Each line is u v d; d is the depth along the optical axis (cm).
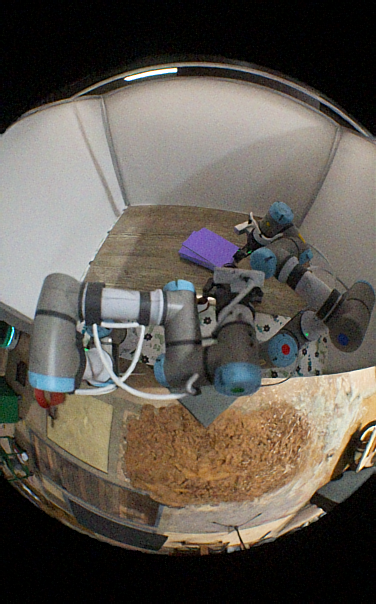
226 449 94.9
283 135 33.3
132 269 69.5
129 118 34.9
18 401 95.0
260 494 60.7
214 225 81.8
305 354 52.4
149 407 113.2
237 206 85.8
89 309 19.7
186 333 23.7
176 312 25.0
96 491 59.0
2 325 105.9
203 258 66.6
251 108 24.5
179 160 62.6
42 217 35.2
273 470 76.3
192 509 57.5
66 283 18.5
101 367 29.3
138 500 61.9
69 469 68.4
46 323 14.9
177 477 81.4
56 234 45.7
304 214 72.4
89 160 44.0
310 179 50.2
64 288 18.1
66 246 53.7
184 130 44.5
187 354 22.4
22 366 117.5
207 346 22.4
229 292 28.3
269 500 51.5
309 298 22.4
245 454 90.2
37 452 65.6
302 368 50.1
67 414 104.7
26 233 30.4
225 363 18.2
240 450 93.3
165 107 30.5
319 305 20.7
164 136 48.3
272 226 32.0
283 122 25.6
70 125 18.5
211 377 19.4
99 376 29.5
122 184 78.2
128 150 55.5
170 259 71.4
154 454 93.8
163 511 54.5
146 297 24.0
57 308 16.6
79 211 54.5
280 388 116.9
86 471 73.3
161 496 67.9
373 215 20.3
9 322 76.6
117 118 33.3
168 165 66.0
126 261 71.6
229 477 79.2
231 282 26.4
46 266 44.7
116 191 77.7
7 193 14.6
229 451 93.7
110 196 73.9
